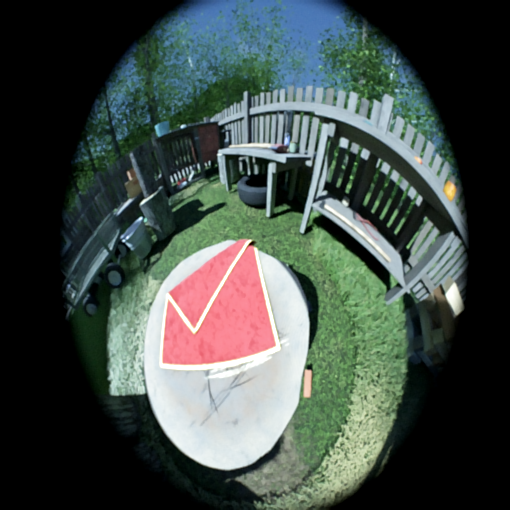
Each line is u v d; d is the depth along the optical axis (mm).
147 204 549
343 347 414
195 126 1218
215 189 1559
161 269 649
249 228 972
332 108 521
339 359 380
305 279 689
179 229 956
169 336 162
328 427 178
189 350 159
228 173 1260
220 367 155
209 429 74
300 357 174
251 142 1431
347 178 792
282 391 136
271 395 131
